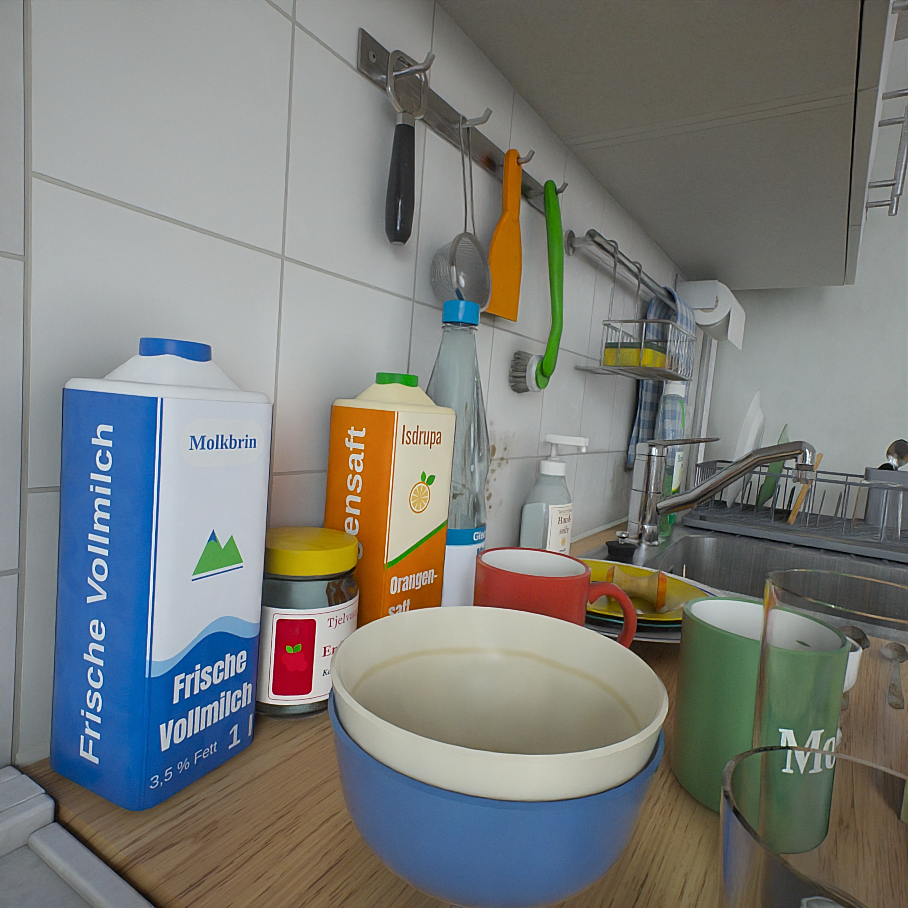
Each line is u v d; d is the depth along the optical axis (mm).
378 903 241
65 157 295
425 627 324
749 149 742
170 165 338
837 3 487
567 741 299
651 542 946
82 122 300
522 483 773
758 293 1609
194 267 357
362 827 228
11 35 273
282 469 431
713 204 930
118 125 314
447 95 545
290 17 395
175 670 280
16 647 301
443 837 203
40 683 313
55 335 299
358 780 221
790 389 1568
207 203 359
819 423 1530
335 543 377
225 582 301
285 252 411
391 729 207
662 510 938
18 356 287
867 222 1466
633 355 785
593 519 1030
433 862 208
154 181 332
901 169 909
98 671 281
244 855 260
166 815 280
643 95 637
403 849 213
